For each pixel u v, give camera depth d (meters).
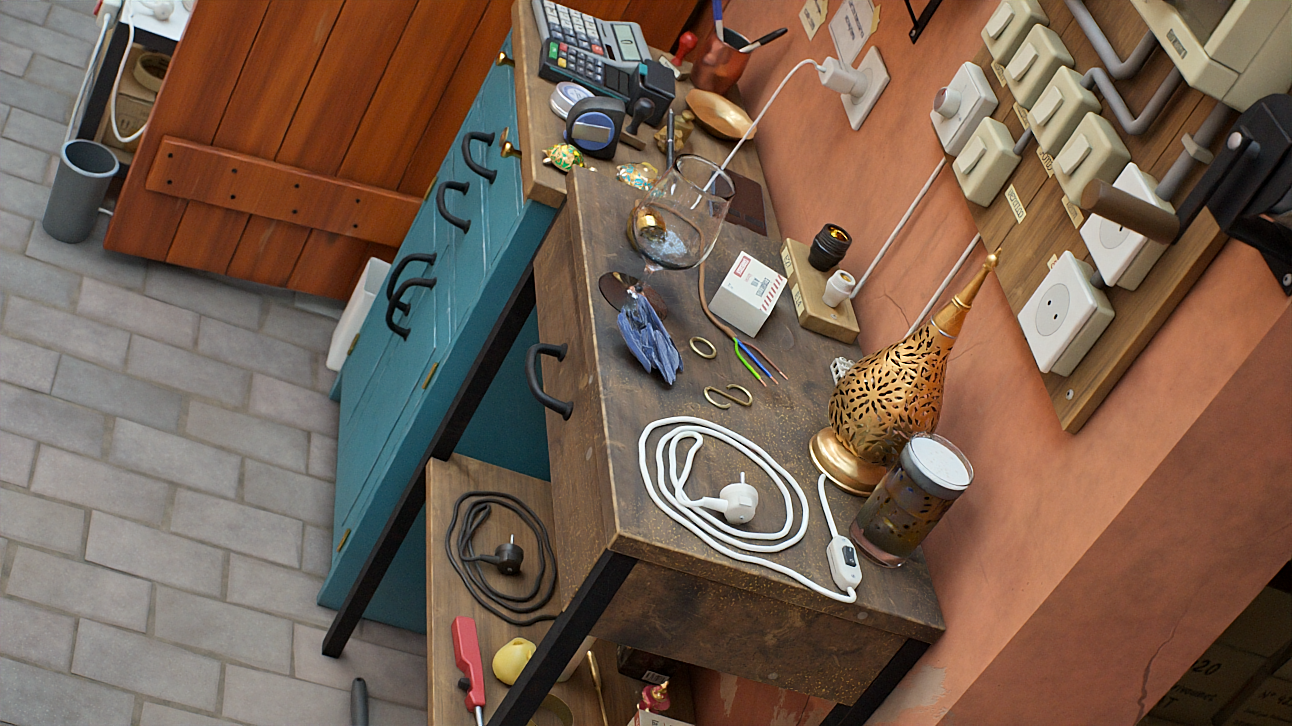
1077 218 1.642
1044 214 1.699
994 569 1.625
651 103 2.237
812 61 2.163
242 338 2.879
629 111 2.327
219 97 2.704
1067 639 1.575
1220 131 1.471
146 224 2.830
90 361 2.666
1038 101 1.712
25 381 2.557
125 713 2.199
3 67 3.128
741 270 1.930
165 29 2.782
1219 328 1.424
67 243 2.844
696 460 1.678
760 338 1.909
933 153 1.987
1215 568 1.536
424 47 2.740
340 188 2.861
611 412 1.671
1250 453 1.450
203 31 2.617
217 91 2.696
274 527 2.586
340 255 2.977
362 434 2.546
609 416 1.665
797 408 1.836
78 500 2.436
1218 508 1.488
